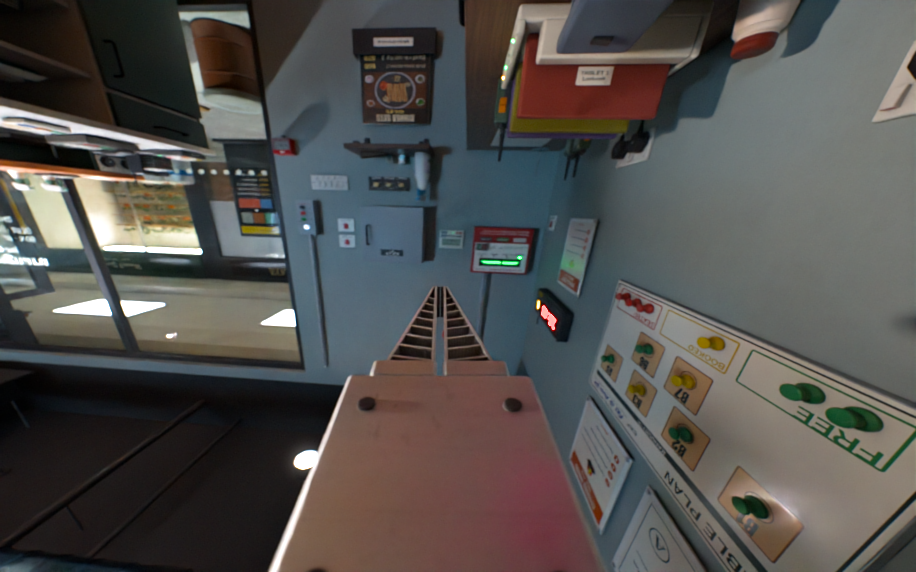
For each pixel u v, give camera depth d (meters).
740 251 0.437
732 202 0.458
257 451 2.044
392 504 0.076
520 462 0.086
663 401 0.552
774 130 0.403
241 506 1.665
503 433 0.095
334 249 1.660
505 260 1.519
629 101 0.467
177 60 1.282
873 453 0.275
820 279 0.337
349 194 1.540
